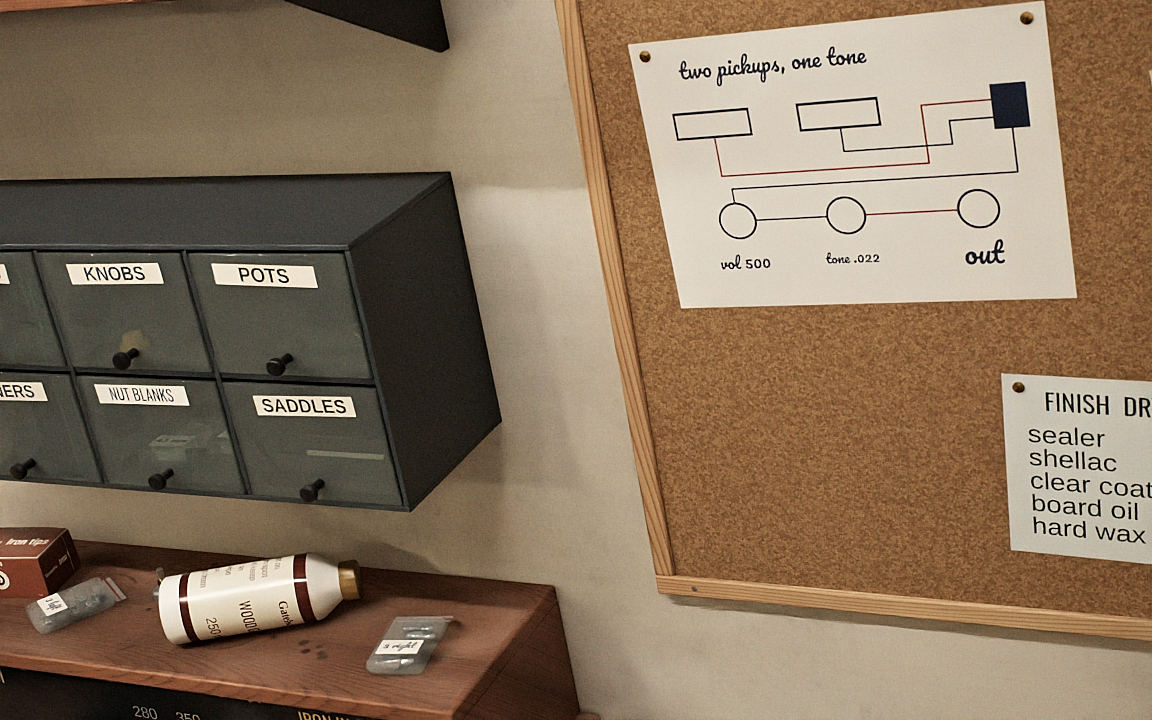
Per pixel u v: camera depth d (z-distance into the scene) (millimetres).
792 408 1363
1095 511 1290
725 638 1503
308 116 1455
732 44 1255
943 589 1375
